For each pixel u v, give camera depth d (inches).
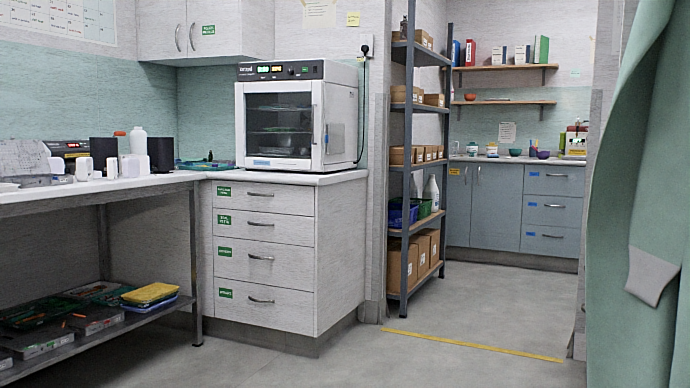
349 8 111.99
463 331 114.00
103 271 113.13
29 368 71.97
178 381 90.08
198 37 113.48
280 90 99.43
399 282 123.09
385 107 112.63
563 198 158.30
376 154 112.97
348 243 107.45
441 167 172.91
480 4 184.52
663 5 33.36
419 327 115.99
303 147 105.70
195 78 130.79
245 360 98.51
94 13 110.36
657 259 35.62
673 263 34.65
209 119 130.38
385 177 115.75
